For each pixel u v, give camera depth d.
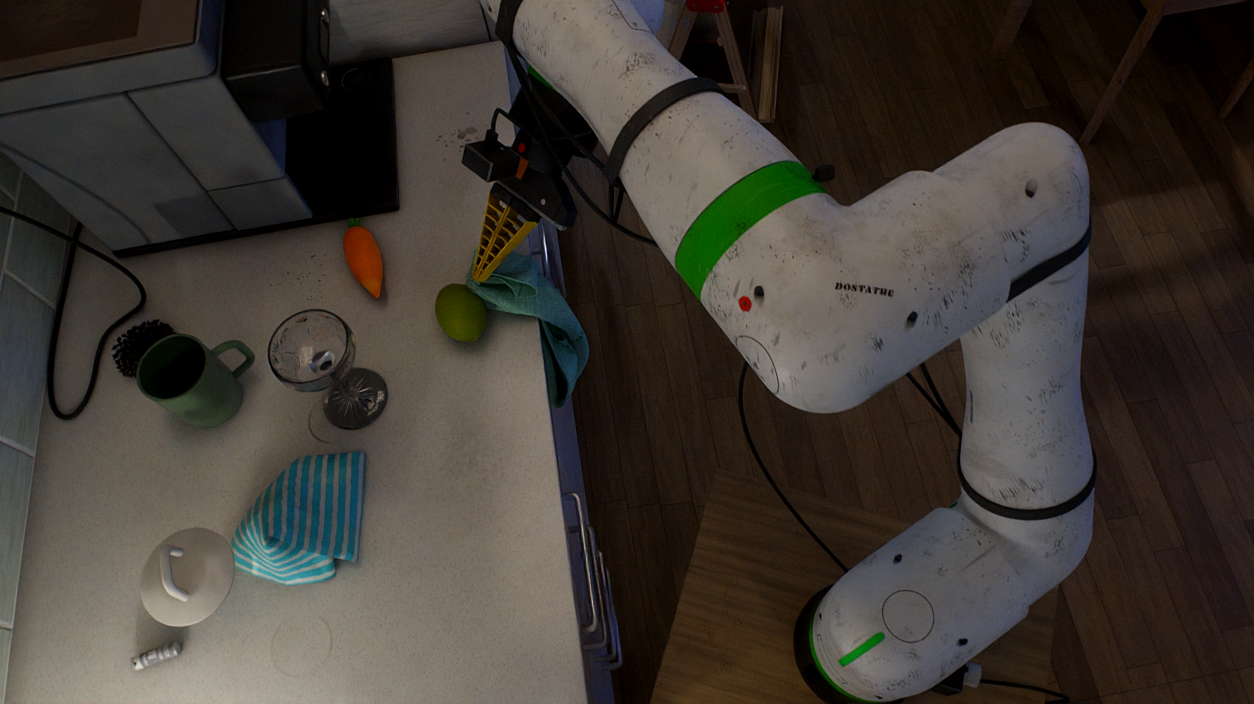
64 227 1.140
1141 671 1.650
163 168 0.982
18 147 0.915
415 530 0.943
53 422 1.028
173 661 0.899
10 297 1.010
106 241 1.084
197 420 0.979
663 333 2.027
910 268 0.572
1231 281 1.989
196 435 1.008
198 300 1.087
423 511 0.952
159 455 1.000
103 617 0.924
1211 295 1.977
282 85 0.899
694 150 0.622
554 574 0.914
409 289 1.074
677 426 1.927
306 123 1.178
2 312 0.992
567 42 0.699
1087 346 1.944
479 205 1.120
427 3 1.175
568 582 0.909
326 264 1.097
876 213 0.597
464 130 1.175
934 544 0.850
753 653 1.045
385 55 1.246
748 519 1.115
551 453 0.971
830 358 0.569
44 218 1.100
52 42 0.866
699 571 1.091
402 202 1.130
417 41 1.233
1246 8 2.338
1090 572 1.736
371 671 0.883
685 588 1.083
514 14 0.726
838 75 2.321
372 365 1.032
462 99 1.198
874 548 1.088
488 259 0.987
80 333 1.078
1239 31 2.304
